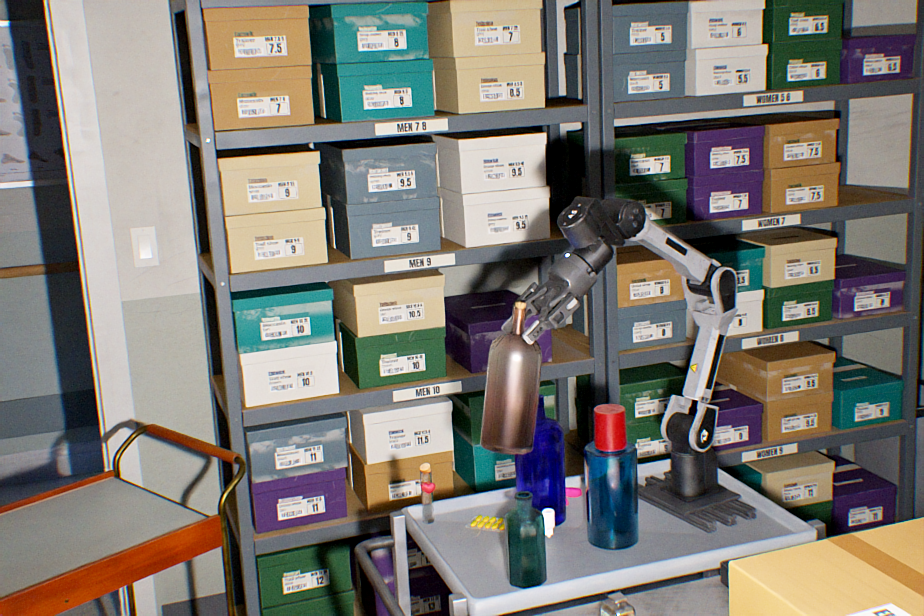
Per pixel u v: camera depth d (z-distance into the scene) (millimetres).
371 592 3381
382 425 3230
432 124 3086
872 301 3710
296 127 2968
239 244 2999
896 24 4023
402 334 3207
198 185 3290
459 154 3165
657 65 3305
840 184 4008
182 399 3450
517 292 3746
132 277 3335
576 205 1940
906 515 3888
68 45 3153
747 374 3744
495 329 3288
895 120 4099
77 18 3148
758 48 3391
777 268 3571
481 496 2267
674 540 2075
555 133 3621
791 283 3599
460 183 3187
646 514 2190
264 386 3098
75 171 3219
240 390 3154
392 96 3059
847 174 4078
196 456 3498
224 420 3446
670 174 3393
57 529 2533
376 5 3008
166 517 2563
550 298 1919
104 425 3430
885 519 3907
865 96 3519
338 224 3218
